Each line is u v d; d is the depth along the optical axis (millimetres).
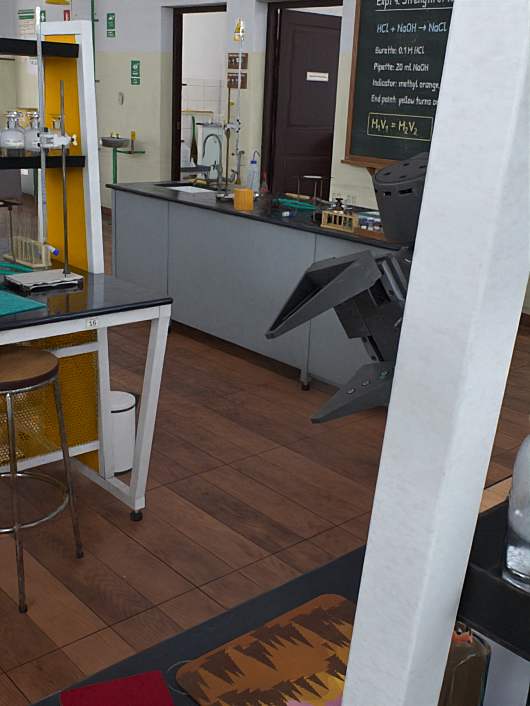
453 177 353
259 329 4280
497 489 1351
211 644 944
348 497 3042
